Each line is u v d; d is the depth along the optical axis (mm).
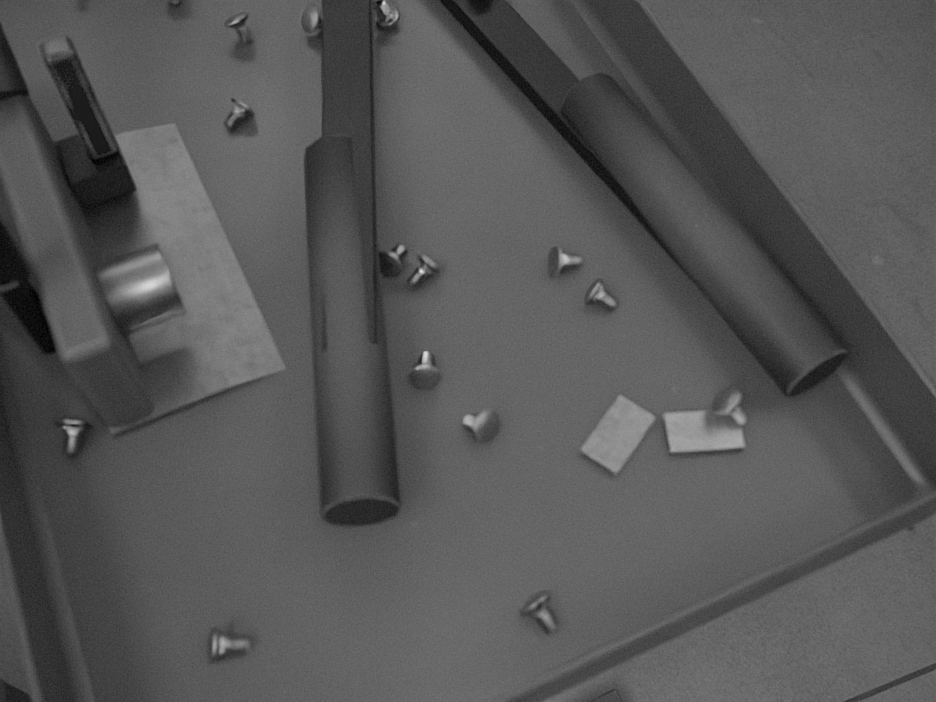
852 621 1098
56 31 468
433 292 399
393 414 371
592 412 373
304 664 325
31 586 316
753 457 365
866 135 1453
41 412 369
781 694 1058
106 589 336
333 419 340
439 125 443
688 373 382
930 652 1082
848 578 1122
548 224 416
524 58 447
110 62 458
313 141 437
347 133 407
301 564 342
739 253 376
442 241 411
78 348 315
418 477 359
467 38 470
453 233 413
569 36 472
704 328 392
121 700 319
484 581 340
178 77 454
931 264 1340
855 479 361
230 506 352
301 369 380
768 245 405
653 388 379
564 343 388
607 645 295
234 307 391
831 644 1085
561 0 484
